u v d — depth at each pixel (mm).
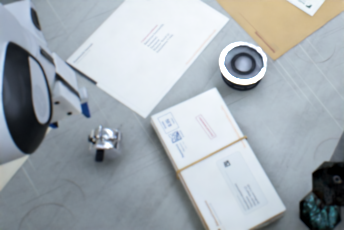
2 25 780
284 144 1219
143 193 1152
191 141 1174
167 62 1272
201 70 1273
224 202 1129
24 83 754
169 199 1152
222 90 1257
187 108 1202
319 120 1248
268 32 1324
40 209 1124
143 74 1255
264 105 1251
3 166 1150
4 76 748
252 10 1345
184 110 1200
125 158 1178
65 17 1298
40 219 1116
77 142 1183
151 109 1225
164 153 1189
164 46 1287
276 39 1319
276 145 1217
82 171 1160
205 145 1173
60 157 1168
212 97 1217
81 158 1171
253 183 1150
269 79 1278
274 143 1218
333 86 1284
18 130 739
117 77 1247
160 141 1199
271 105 1253
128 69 1257
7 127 732
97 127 1200
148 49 1280
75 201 1135
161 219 1135
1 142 737
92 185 1151
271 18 1340
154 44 1287
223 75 1252
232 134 1188
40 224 1113
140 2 1328
